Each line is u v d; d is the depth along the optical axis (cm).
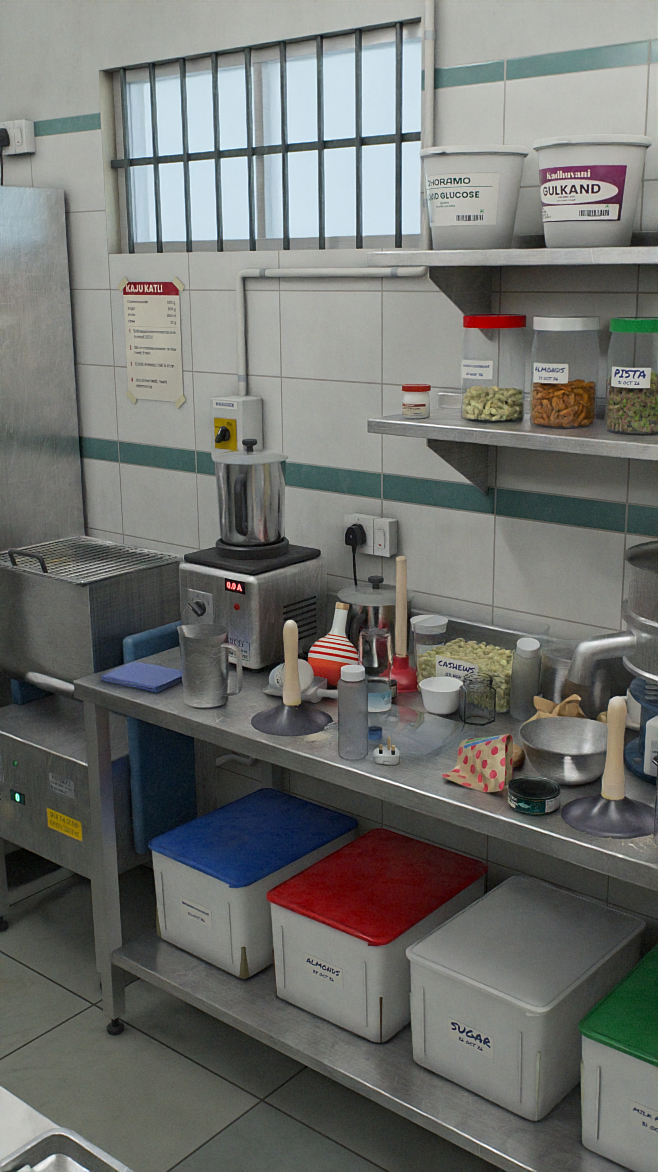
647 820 190.8
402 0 248.3
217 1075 267.4
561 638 253.7
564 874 264.8
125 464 331.6
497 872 276.6
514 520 255.4
